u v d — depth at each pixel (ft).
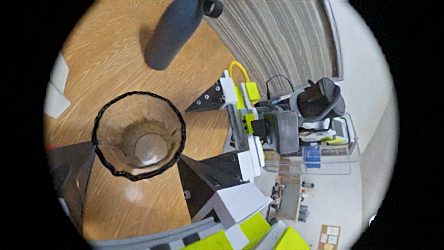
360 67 2.555
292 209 8.941
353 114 4.216
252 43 1.763
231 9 1.382
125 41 0.774
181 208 0.974
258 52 1.866
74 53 0.472
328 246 5.096
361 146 5.743
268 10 1.246
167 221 0.850
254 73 2.268
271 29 1.465
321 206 7.443
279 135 0.331
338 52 1.228
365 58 2.230
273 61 1.910
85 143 0.166
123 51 0.767
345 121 0.870
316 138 0.695
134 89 0.835
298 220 7.455
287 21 1.280
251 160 0.530
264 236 0.165
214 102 0.558
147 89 0.917
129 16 0.777
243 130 0.573
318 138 0.694
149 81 0.935
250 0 1.200
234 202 0.193
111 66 0.699
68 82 0.464
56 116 0.394
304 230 7.166
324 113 0.365
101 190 0.564
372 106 3.328
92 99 0.598
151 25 0.958
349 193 6.372
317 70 1.700
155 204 0.818
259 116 0.553
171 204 0.916
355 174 6.732
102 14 0.582
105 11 0.595
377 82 2.500
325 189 7.993
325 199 7.538
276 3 1.127
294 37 1.432
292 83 2.137
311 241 6.228
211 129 1.411
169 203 0.905
